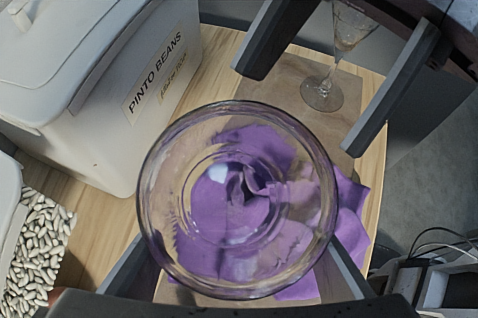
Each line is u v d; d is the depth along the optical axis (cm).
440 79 59.6
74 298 5.7
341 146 9.9
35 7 21.3
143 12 21.3
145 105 30.2
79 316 5.1
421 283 44.6
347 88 43.1
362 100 42.5
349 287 8.0
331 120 40.4
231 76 43.2
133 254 10.0
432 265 44.9
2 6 23.7
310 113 40.7
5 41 19.1
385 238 117.8
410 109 75.2
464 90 57.5
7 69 17.4
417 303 42.9
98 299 5.8
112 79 22.1
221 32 47.5
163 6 25.3
